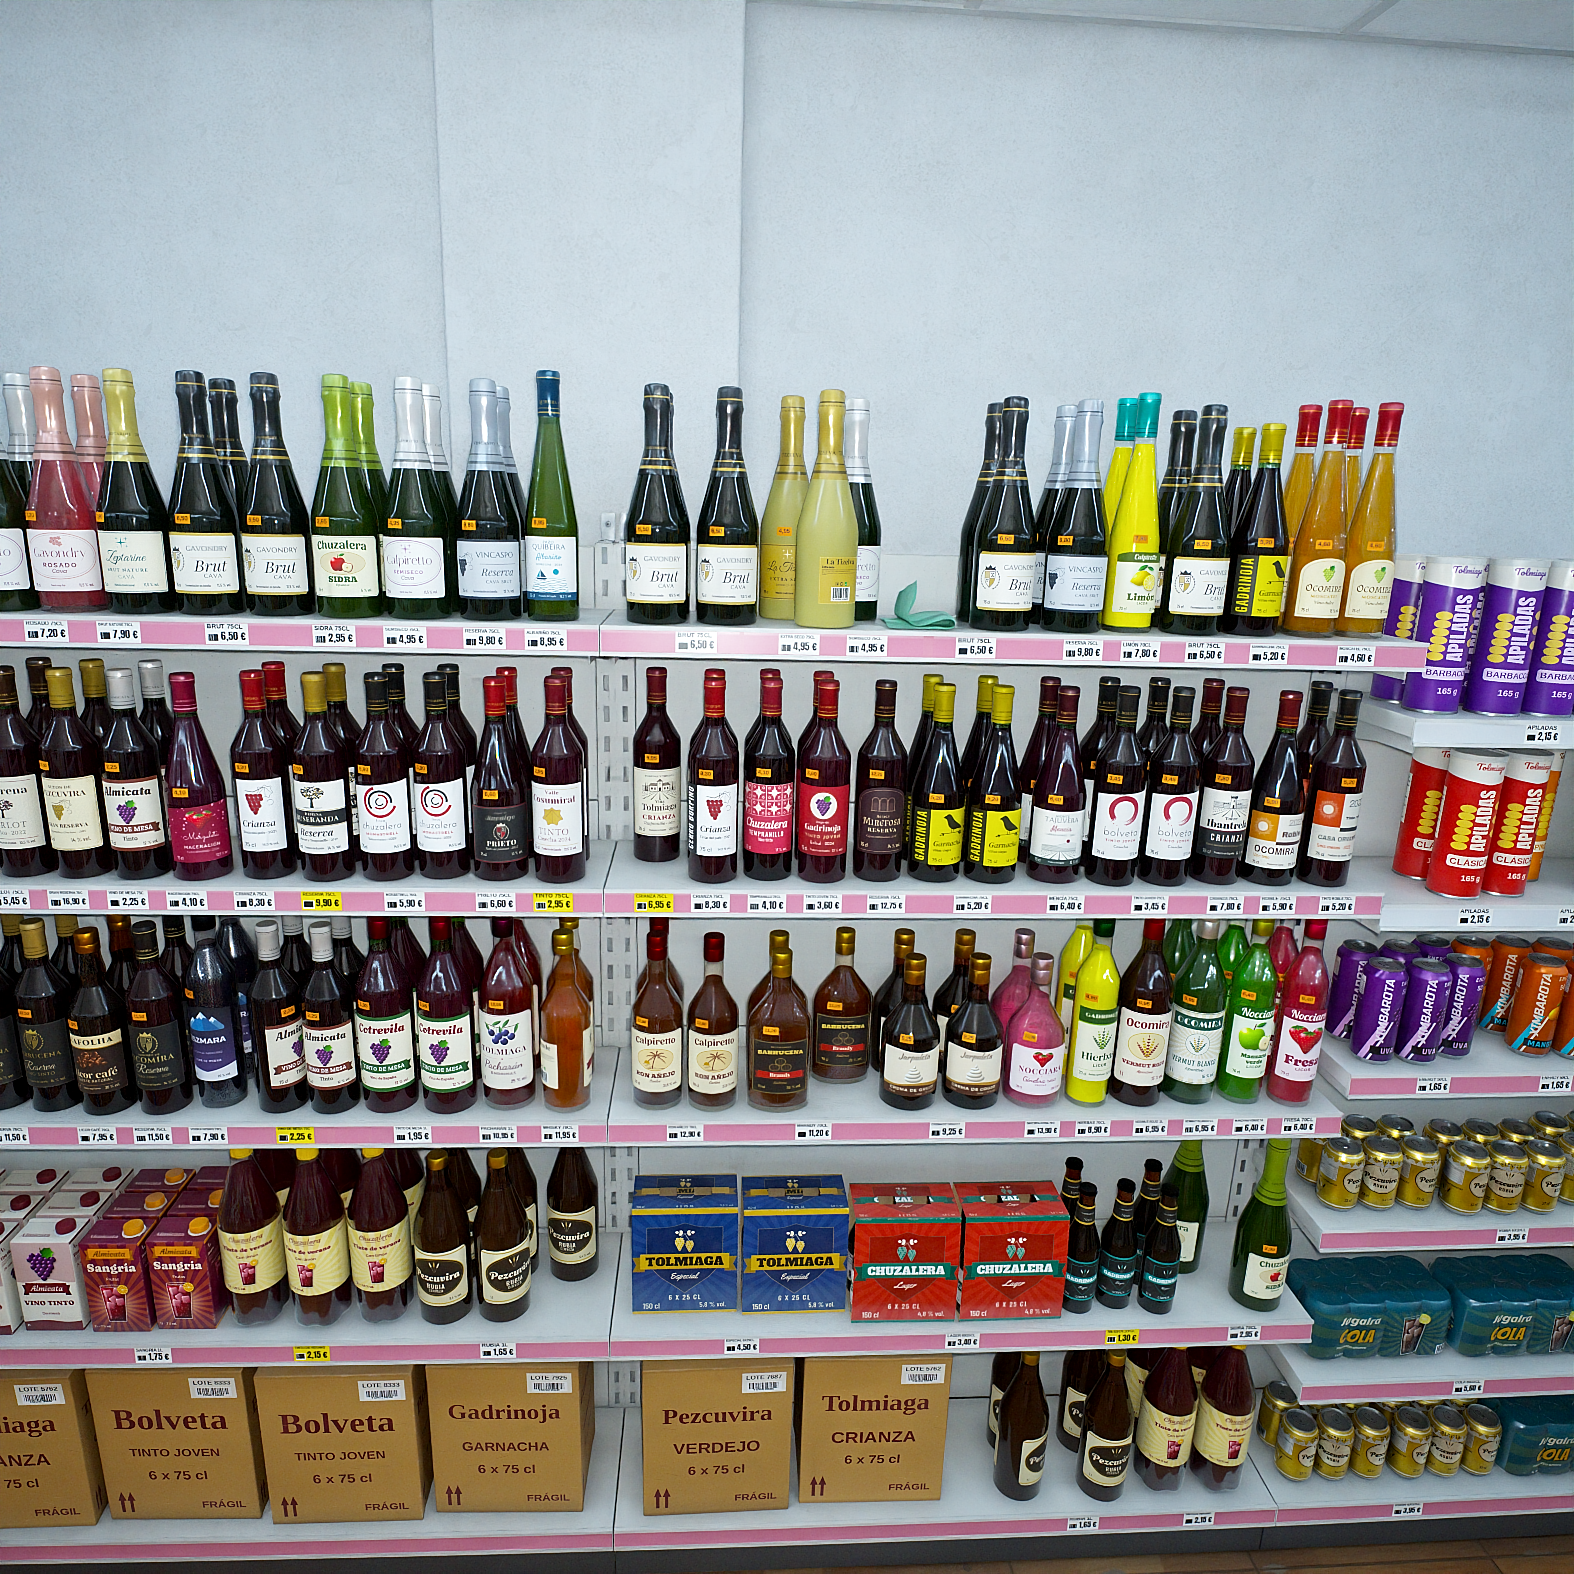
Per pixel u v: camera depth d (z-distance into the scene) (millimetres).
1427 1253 2081
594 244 1596
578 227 1589
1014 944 1781
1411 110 1704
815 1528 1835
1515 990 1770
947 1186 1802
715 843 1554
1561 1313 1856
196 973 1585
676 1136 1650
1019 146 1685
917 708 1741
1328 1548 1955
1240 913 1608
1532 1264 1950
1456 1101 1995
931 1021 1675
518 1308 1738
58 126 1600
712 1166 1937
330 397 1392
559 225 1587
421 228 1666
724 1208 1730
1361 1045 1726
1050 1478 1931
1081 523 1470
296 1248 1655
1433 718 1548
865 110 1660
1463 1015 1722
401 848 1543
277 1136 1611
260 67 1597
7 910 1493
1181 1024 1703
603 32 1525
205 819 1508
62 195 1624
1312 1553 1945
